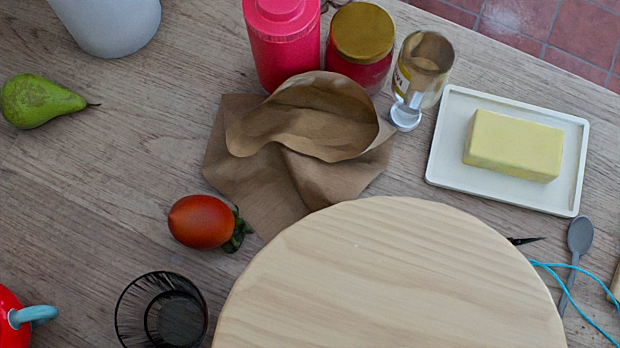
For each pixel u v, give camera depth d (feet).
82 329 2.045
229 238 2.043
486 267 1.442
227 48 2.339
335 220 1.473
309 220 1.478
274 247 1.459
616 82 5.569
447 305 1.417
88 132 2.244
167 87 2.294
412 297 1.422
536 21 5.738
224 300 2.078
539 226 2.153
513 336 1.397
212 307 2.071
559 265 2.086
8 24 2.373
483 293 1.425
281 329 1.401
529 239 2.127
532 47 5.661
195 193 2.181
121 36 2.195
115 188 2.185
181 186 2.188
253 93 2.288
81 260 2.112
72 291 2.081
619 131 2.255
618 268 2.080
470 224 1.475
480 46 2.348
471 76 2.312
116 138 2.237
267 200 2.168
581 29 5.721
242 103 2.123
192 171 2.204
